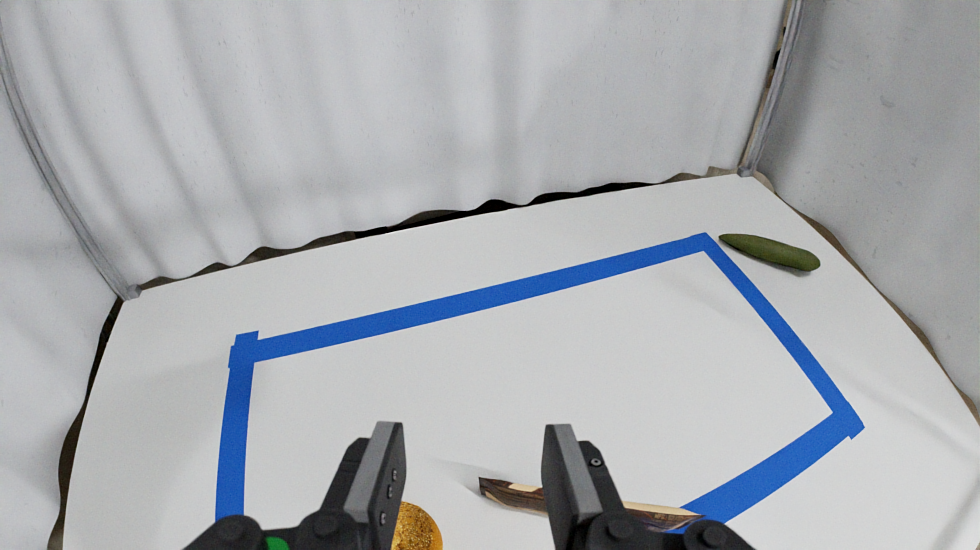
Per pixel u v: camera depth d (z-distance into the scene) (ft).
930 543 0.667
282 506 1.023
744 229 1.988
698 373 1.362
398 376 1.393
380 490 0.253
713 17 1.698
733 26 1.716
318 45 1.340
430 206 2.104
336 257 1.862
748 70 1.977
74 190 1.267
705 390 1.308
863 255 1.714
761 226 2.010
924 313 1.357
